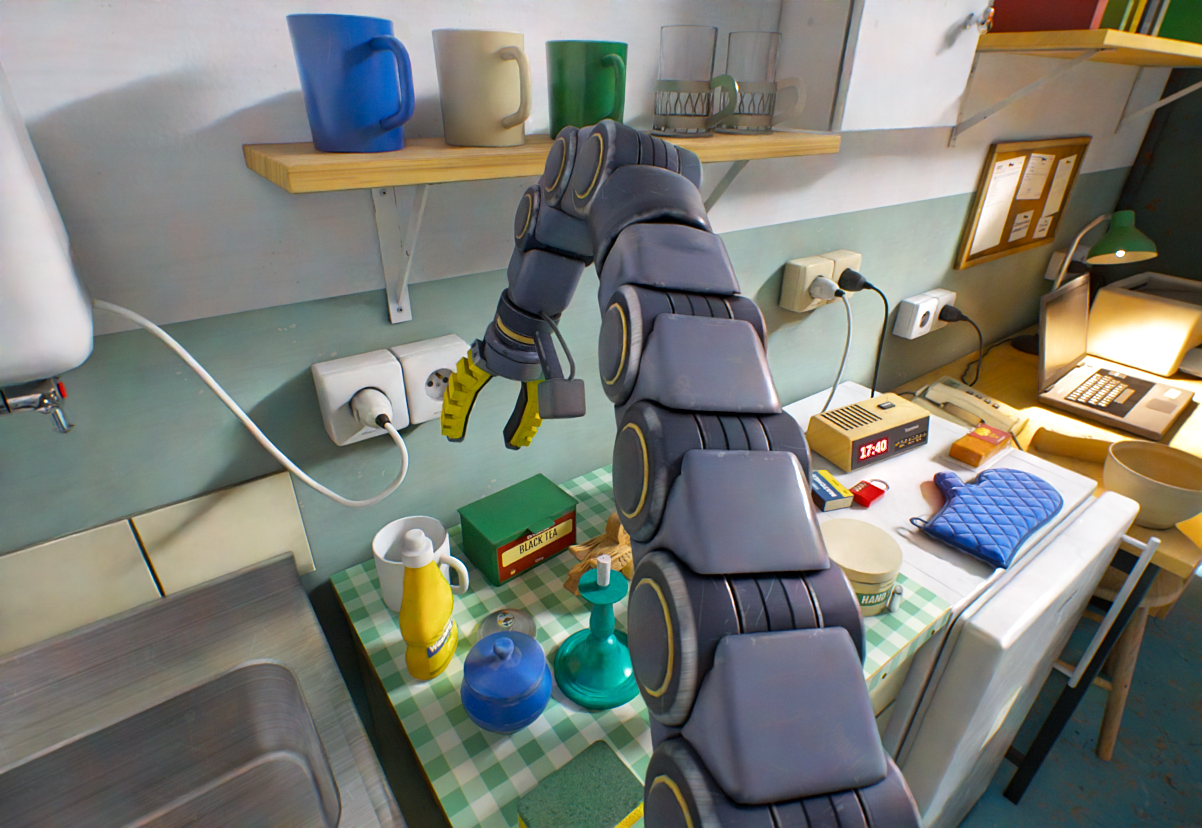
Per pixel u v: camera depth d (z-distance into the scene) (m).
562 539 0.809
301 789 0.662
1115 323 1.689
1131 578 0.994
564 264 0.405
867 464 1.049
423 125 0.635
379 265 0.665
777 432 0.213
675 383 0.211
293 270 0.616
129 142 0.504
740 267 1.022
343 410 0.656
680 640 0.172
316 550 0.757
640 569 0.203
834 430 1.040
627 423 0.224
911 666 0.844
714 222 0.944
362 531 0.785
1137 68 1.684
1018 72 1.311
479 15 0.625
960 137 1.275
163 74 0.500
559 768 0.566
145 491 0.615
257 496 0.678
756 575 0.186
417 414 0.712
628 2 0.716
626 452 0.213
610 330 0.240
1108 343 1.714
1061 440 1.263
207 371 0.605
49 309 0.401
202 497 0.644
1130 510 0.976
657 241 0.250
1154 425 1.353
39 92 0.462
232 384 0.624
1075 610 1.016
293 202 0.592
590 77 0.596
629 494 0.210
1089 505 1.003
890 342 1.452
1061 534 0.921
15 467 0.544
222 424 0.633
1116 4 1.039
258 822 0.632
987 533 0.866
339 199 0.615
